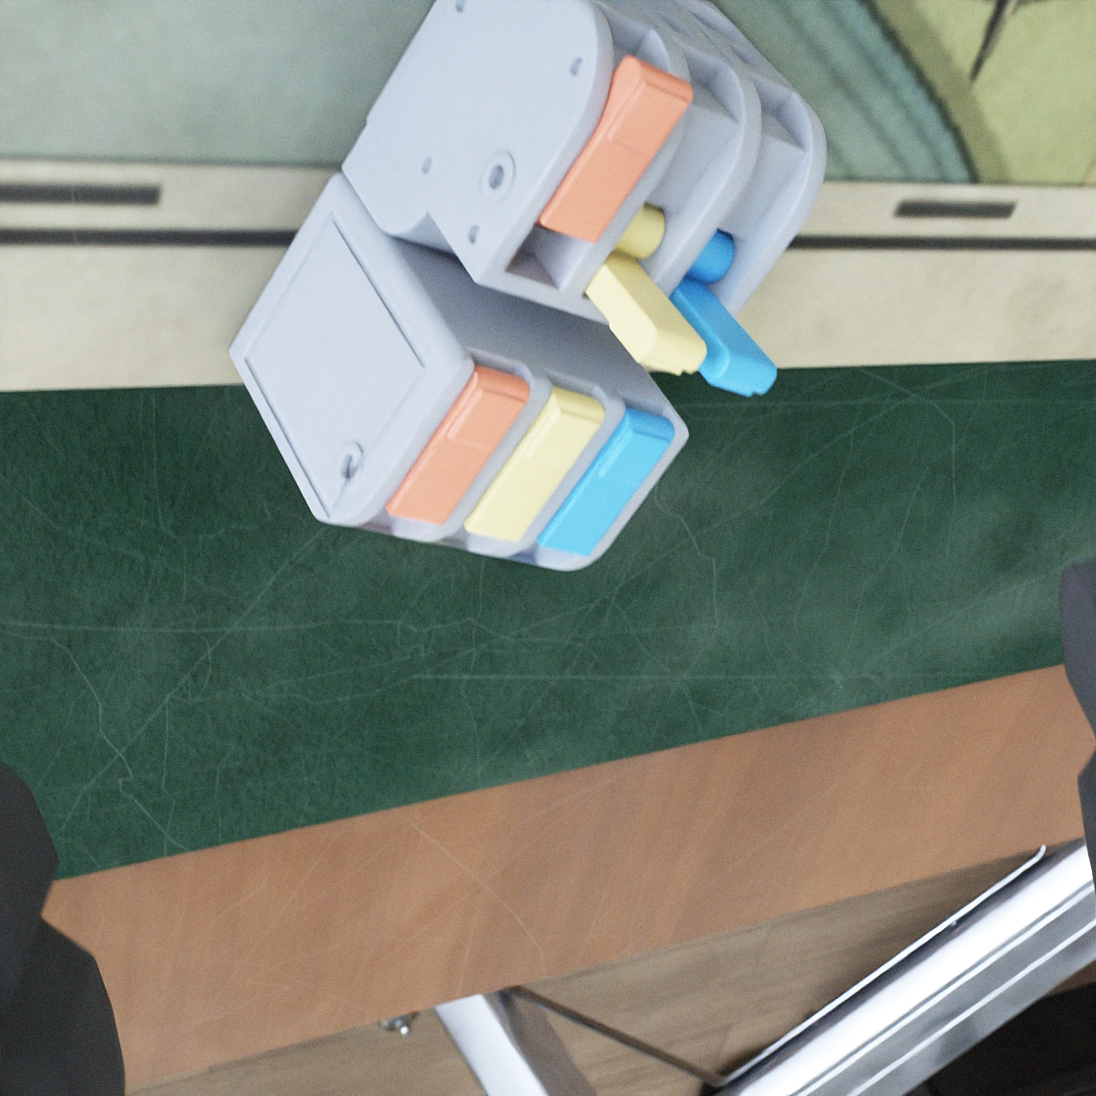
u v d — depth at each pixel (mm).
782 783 224
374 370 134
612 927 229
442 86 133
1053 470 202
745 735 215
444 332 129
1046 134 169
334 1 132
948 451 193
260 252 143
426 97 134
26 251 135
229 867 193
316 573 168
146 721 171
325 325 139
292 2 131
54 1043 76
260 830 188
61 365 142
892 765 231
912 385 184
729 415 176
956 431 191
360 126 140
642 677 197
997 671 223
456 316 132
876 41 154
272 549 164
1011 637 220
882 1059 1095
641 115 122
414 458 131
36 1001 77
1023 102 165
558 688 192
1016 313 183
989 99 163
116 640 163
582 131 123
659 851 223
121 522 155
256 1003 210
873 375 181
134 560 158
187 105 133
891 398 184
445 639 180
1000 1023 1129
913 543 200
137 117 132
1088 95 168
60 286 138
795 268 167
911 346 180
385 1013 222
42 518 152
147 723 171
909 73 158
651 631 192
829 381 179
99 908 189
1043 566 213
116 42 128
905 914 1647
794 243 165
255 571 165
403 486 132
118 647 164
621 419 136
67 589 157
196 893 193
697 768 215
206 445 154
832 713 215
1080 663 73
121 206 136
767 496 186
